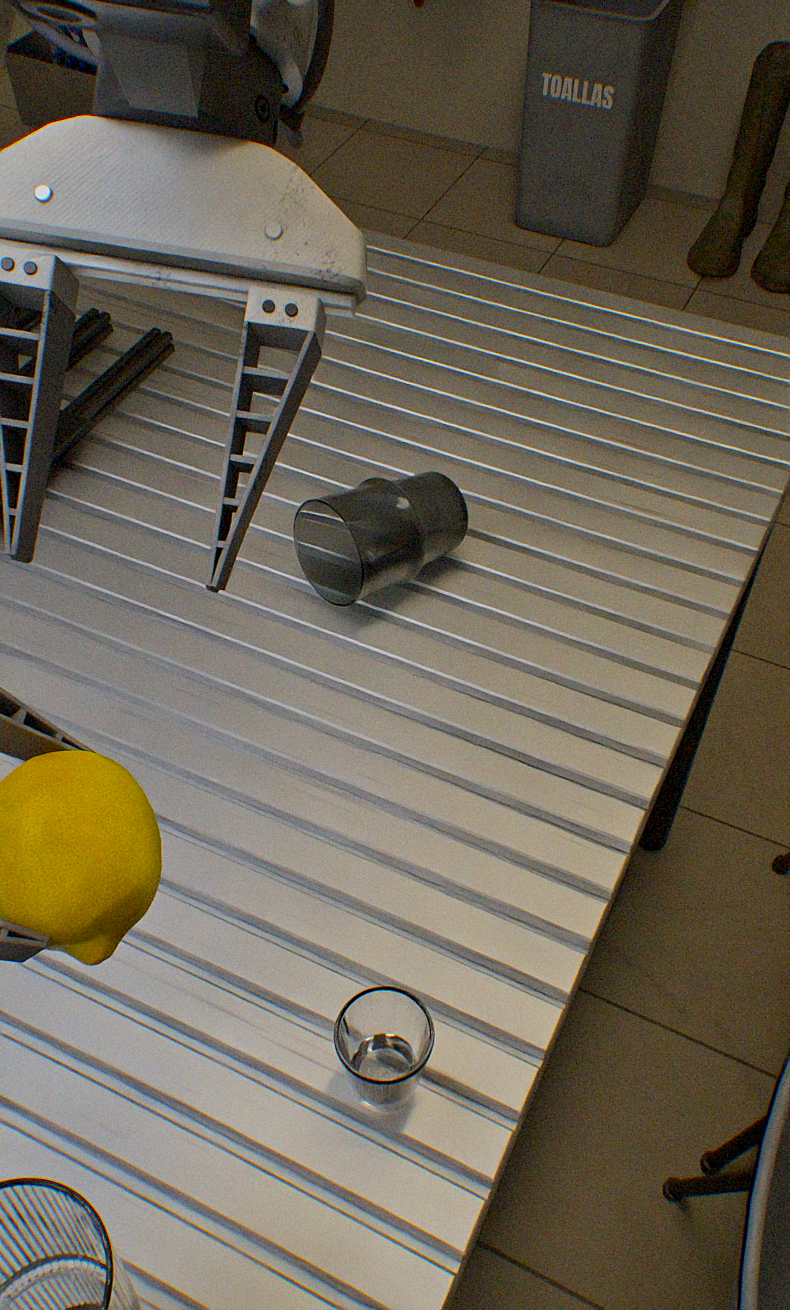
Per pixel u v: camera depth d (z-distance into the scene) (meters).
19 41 2.920
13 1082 0.640
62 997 0.671
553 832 0.743
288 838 0.739
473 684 0.822
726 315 2.539
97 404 0.996
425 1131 0.623
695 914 1.606
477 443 0.995
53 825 0.387
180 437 1.009
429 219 2.795
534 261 2.679
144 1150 0.617
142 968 0.682
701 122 2.752
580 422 1.013
